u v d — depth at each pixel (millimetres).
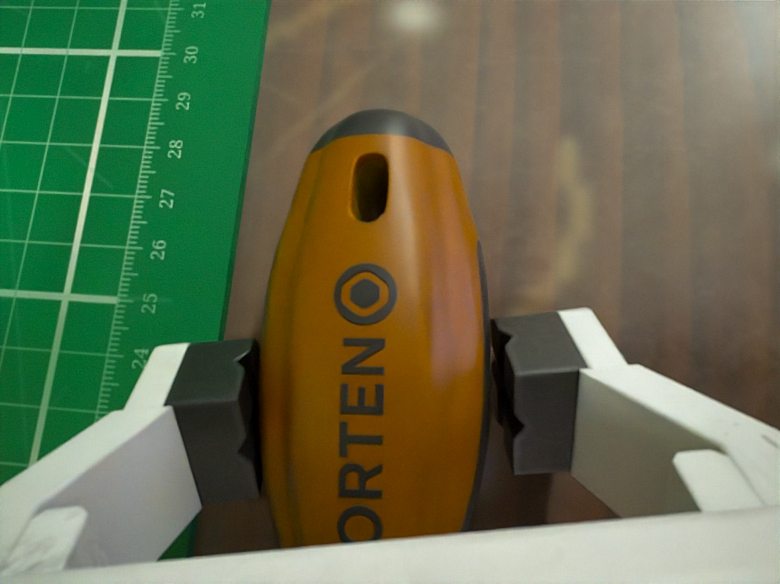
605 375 79
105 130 123
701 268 109
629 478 79
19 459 110
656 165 114
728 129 114
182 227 117
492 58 122
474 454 83
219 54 124
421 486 78
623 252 111
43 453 110
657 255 110
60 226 120
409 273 82
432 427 79
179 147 121
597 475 84
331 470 78
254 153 123
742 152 113
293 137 123
